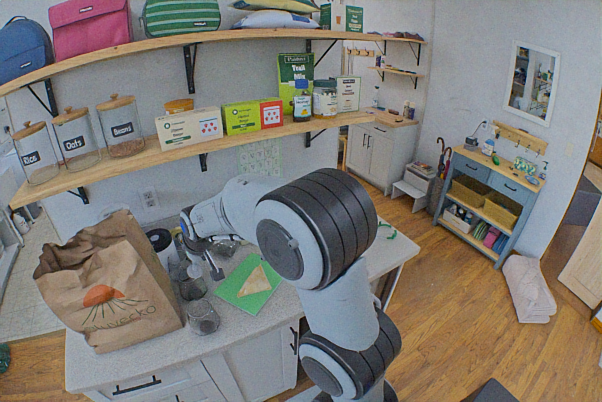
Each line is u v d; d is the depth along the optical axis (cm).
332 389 23.7
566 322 126.4
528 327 137.5
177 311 72.1
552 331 126.0
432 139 262.0
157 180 100.2
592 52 80.2
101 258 55.3
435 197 255.5
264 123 86.0
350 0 291.5
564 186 141.5
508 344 131.8
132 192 97.3
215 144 77.7
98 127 79.9
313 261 19.2
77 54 52.7
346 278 21.5
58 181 62.0
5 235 208.0
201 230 43.1
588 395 63.7
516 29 137.3
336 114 97.0
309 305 24.8
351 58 331.6
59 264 61.0
